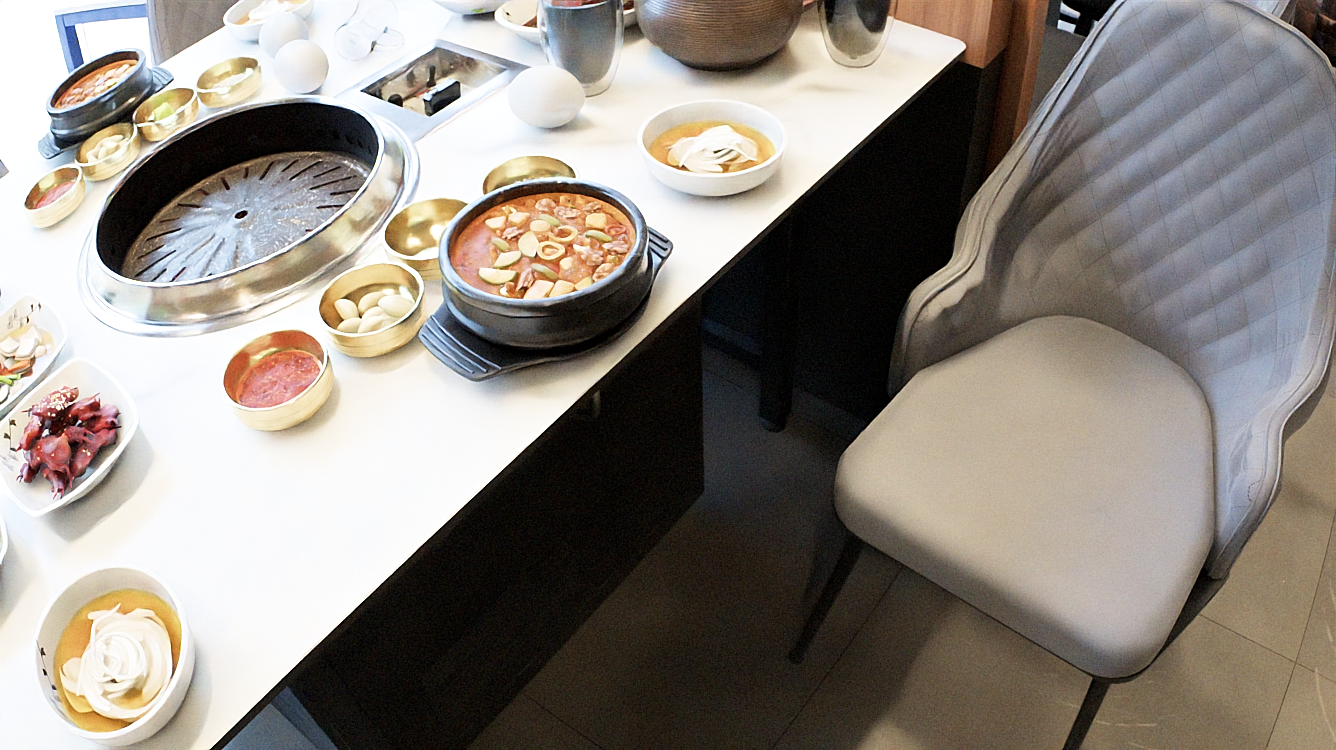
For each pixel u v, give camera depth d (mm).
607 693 1314
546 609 1235
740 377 1735
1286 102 886
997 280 1154
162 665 526
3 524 578
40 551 604
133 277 882
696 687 1319
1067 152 1093
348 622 586
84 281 823
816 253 1480
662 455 1329
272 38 1076
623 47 1093
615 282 686
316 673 881
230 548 615
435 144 958
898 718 1273
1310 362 928
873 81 1029
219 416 702
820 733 1263
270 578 599
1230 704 1235
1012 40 1152
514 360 701
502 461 669
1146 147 1032
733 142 892
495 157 936
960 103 1167
